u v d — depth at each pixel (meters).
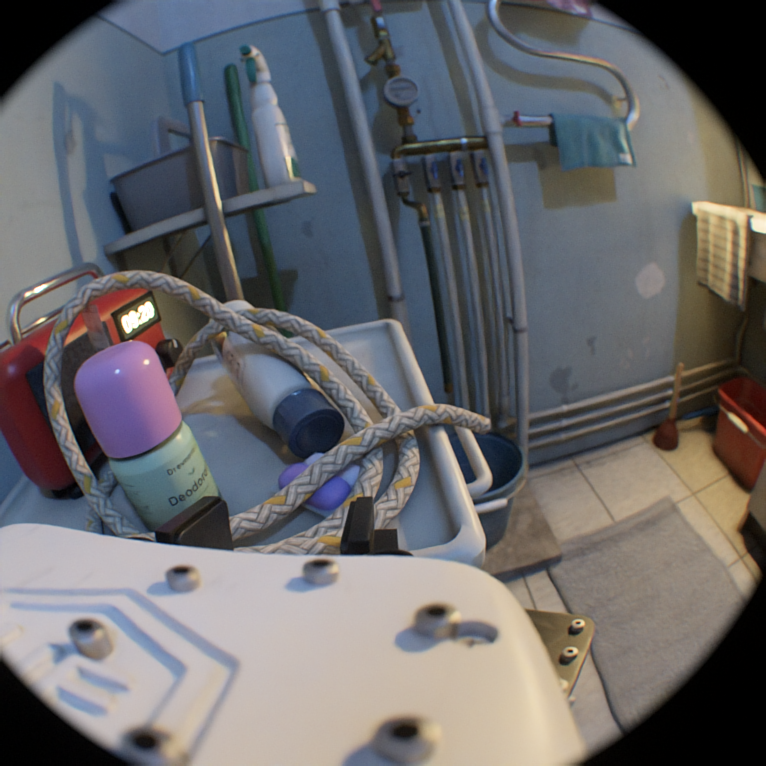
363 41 0.693
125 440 0.157
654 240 0.905
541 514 0.973
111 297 0.303
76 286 0.427
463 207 0.825
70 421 0.236
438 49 0.702
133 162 0.583
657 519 0.841
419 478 0.214
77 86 0.371
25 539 0.052
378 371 0.341
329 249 0.923
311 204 0.875
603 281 0.963
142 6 0.504
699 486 0.875
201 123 0.421
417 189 0.866
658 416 1.170
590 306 0.995
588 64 0.683
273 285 0.878
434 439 0.226
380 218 0.829
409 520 0.187
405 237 0.915
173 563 0.053
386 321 0.420
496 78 0.733
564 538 0.920
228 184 0.539
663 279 0.956
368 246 0.923
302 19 0.655
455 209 0.887
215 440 0.290
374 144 0.817
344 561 0.056
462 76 0.735
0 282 0.284
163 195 0.499
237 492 0.230
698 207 0.747
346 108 0.775
